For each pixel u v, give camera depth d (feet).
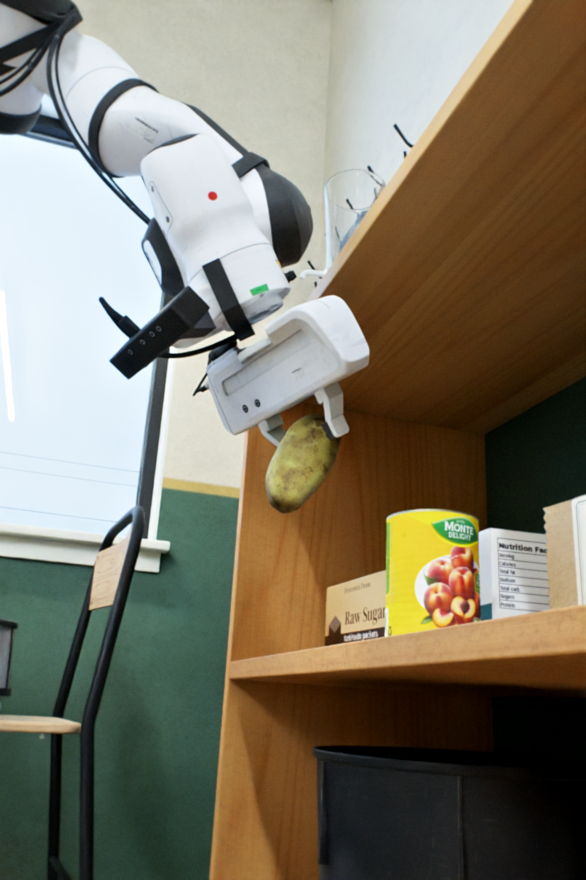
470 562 1.947
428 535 1.941
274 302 2.337
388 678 2.296
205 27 8.035
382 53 6.671
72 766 5.627
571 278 2.541
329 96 8.201
